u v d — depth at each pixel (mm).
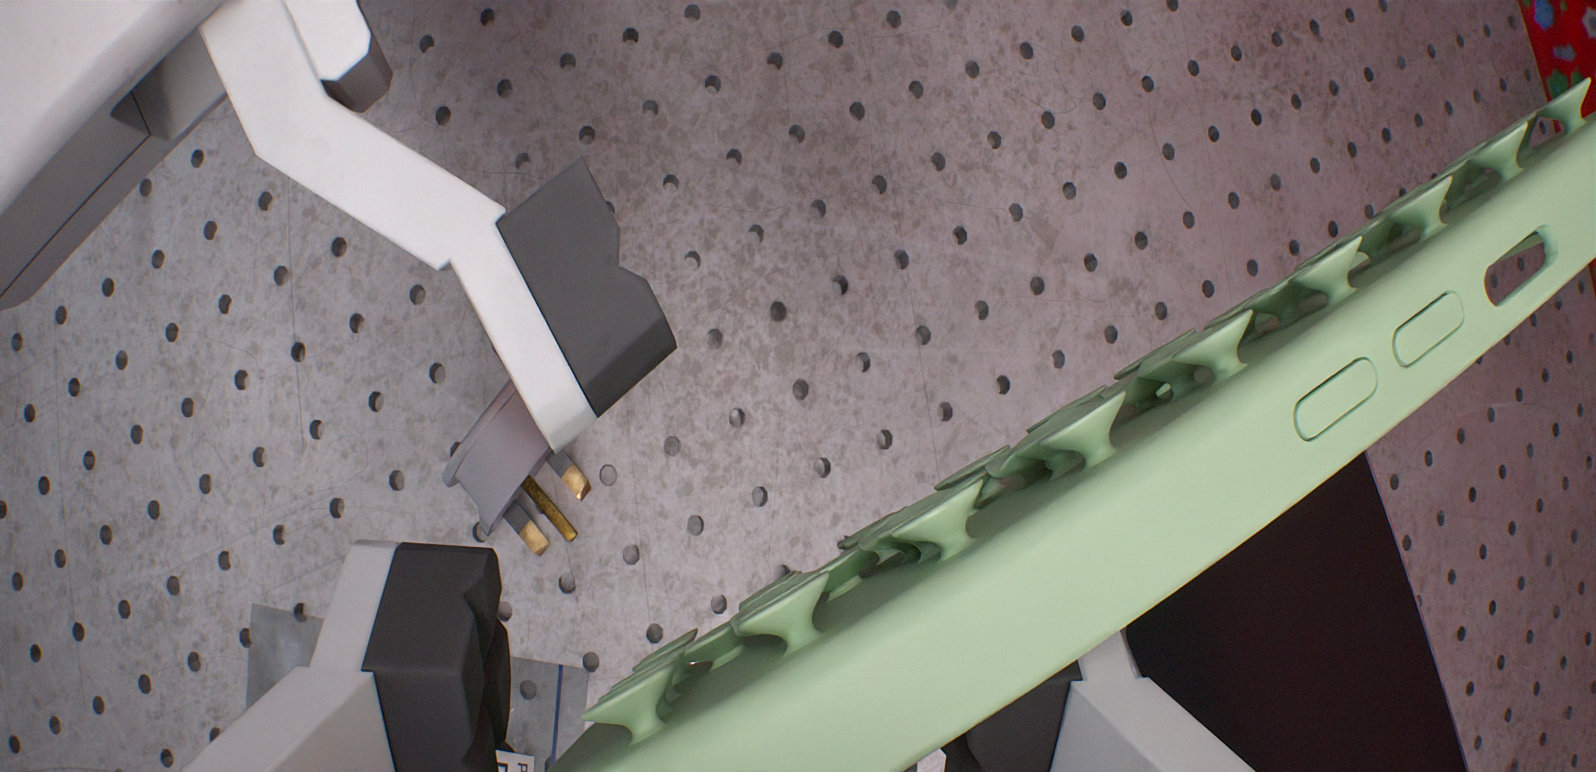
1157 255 447
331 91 96
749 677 95
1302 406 93
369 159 91
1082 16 446
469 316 395
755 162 417
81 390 363
